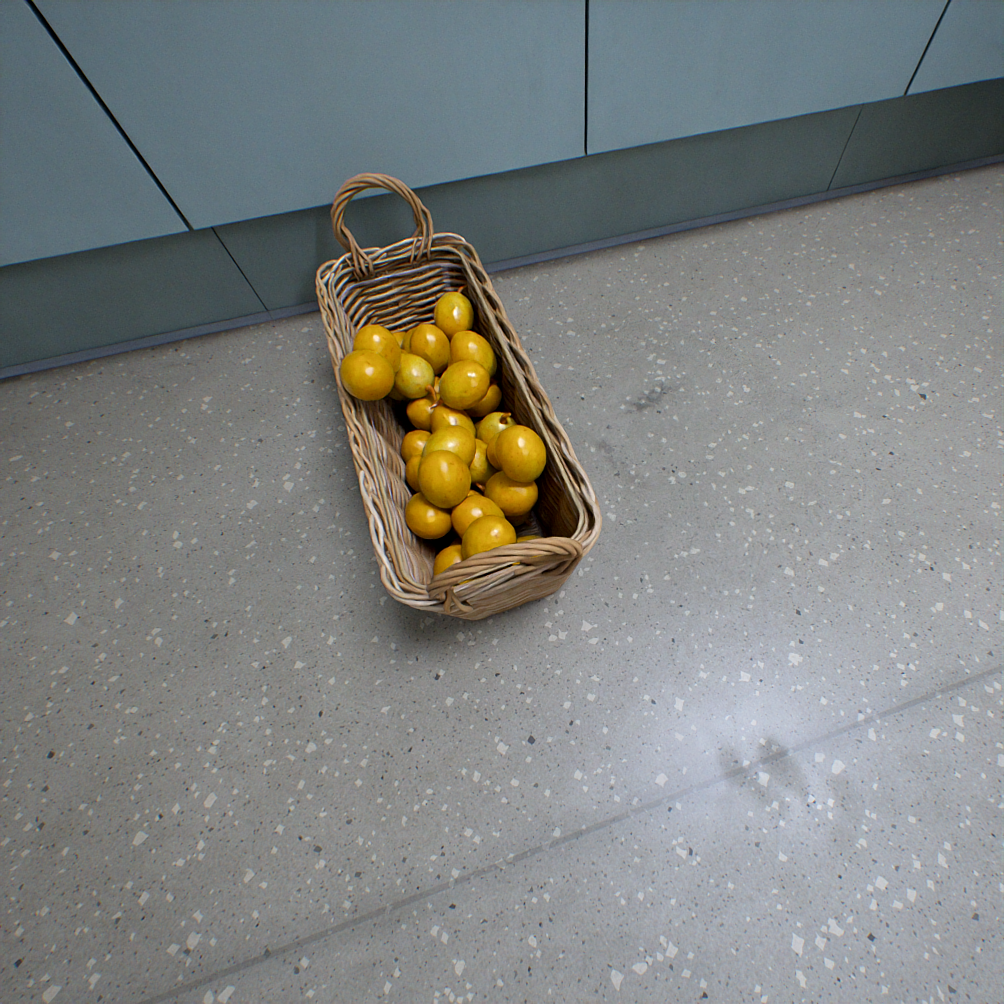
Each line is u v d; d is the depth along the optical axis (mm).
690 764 398
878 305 659
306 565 487
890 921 348
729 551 488
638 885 360
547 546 277
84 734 415
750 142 666
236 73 414
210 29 389
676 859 367
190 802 389
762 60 532
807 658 437
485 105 488
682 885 360
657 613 459
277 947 346
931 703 418
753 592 467
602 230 706
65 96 395
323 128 463
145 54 389
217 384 606
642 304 666
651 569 480
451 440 392
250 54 408
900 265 699
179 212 489
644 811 383
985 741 403
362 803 388
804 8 504
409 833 378
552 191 637
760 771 395
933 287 675
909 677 428
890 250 716
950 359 610
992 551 485
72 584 480
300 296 649
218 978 338
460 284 544
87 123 411
